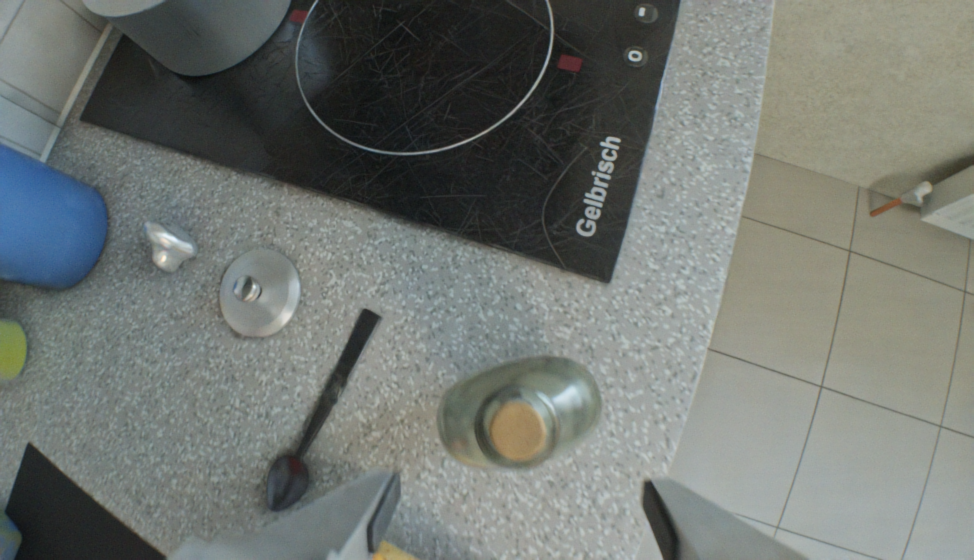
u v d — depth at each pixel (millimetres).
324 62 408
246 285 354
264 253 380
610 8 349
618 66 337
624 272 310
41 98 467
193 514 352
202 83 441
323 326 359
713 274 293
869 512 846
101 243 430
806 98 849
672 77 329
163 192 431
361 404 338
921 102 690
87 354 414
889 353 912
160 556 351
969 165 744
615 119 329
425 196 355
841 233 1006
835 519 868
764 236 1062
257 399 360
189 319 392
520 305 324
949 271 899
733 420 993
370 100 386
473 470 307
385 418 331
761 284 1041
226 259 396
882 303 941
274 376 360
